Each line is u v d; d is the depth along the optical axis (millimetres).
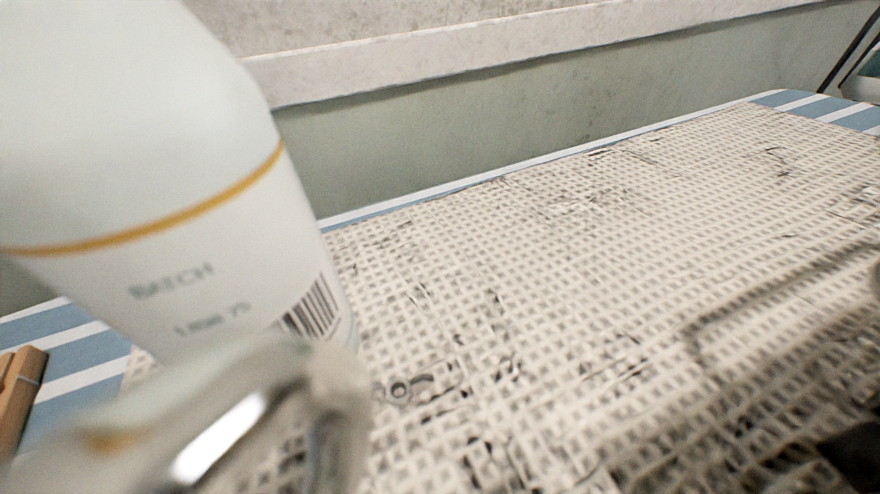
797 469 106
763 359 134
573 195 228
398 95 254
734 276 166
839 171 229
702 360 135
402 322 159
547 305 161
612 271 174
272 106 218
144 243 61
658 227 198
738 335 142
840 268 165
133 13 54
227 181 67
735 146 264
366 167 282
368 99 246
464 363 141
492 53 256
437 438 120
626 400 125
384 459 116
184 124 58
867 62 323
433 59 241
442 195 240
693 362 135
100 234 57
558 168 257
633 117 380
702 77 384
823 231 186
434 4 224
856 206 200
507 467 112
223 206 68
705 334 144
